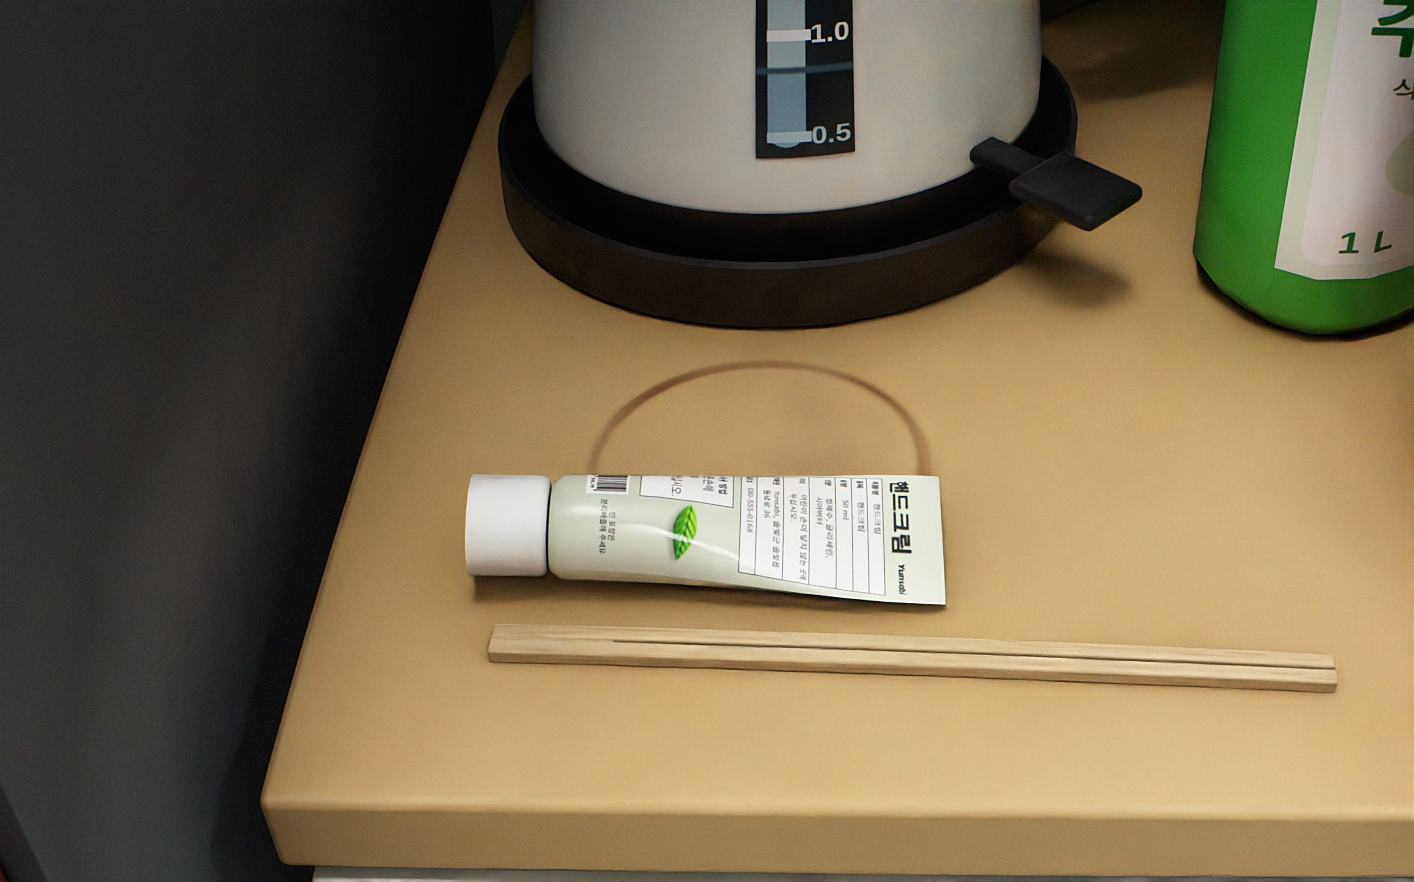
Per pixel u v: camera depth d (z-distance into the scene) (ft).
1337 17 1.562
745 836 1.444
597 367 1.739
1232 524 1.655
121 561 1.253
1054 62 2.160
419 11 1.955
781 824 1.436
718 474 1.652
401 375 1.719
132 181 1.209
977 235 1.800
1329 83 1.611
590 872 1.490
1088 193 1.736
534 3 1.727
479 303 1.796
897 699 1.499
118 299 1.209
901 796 1.437
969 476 1.671
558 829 1.428
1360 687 1.543
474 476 1.501
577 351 1.753
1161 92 2.130
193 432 1.386
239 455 1.501
